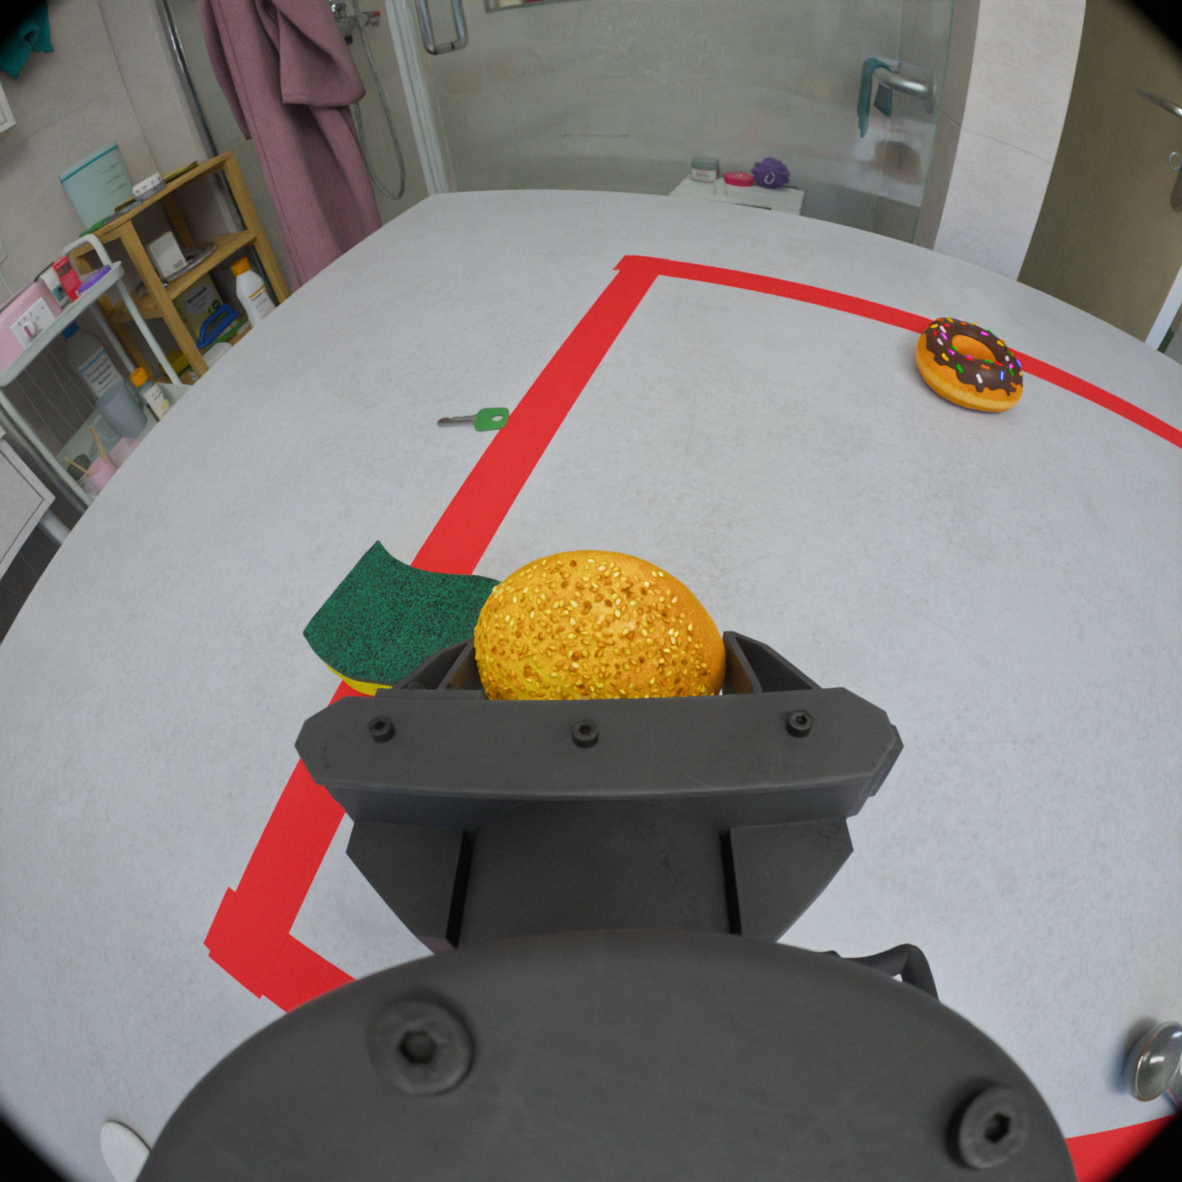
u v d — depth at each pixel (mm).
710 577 282
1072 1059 117
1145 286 445
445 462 344
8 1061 113
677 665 141
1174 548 259
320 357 441
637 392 366
